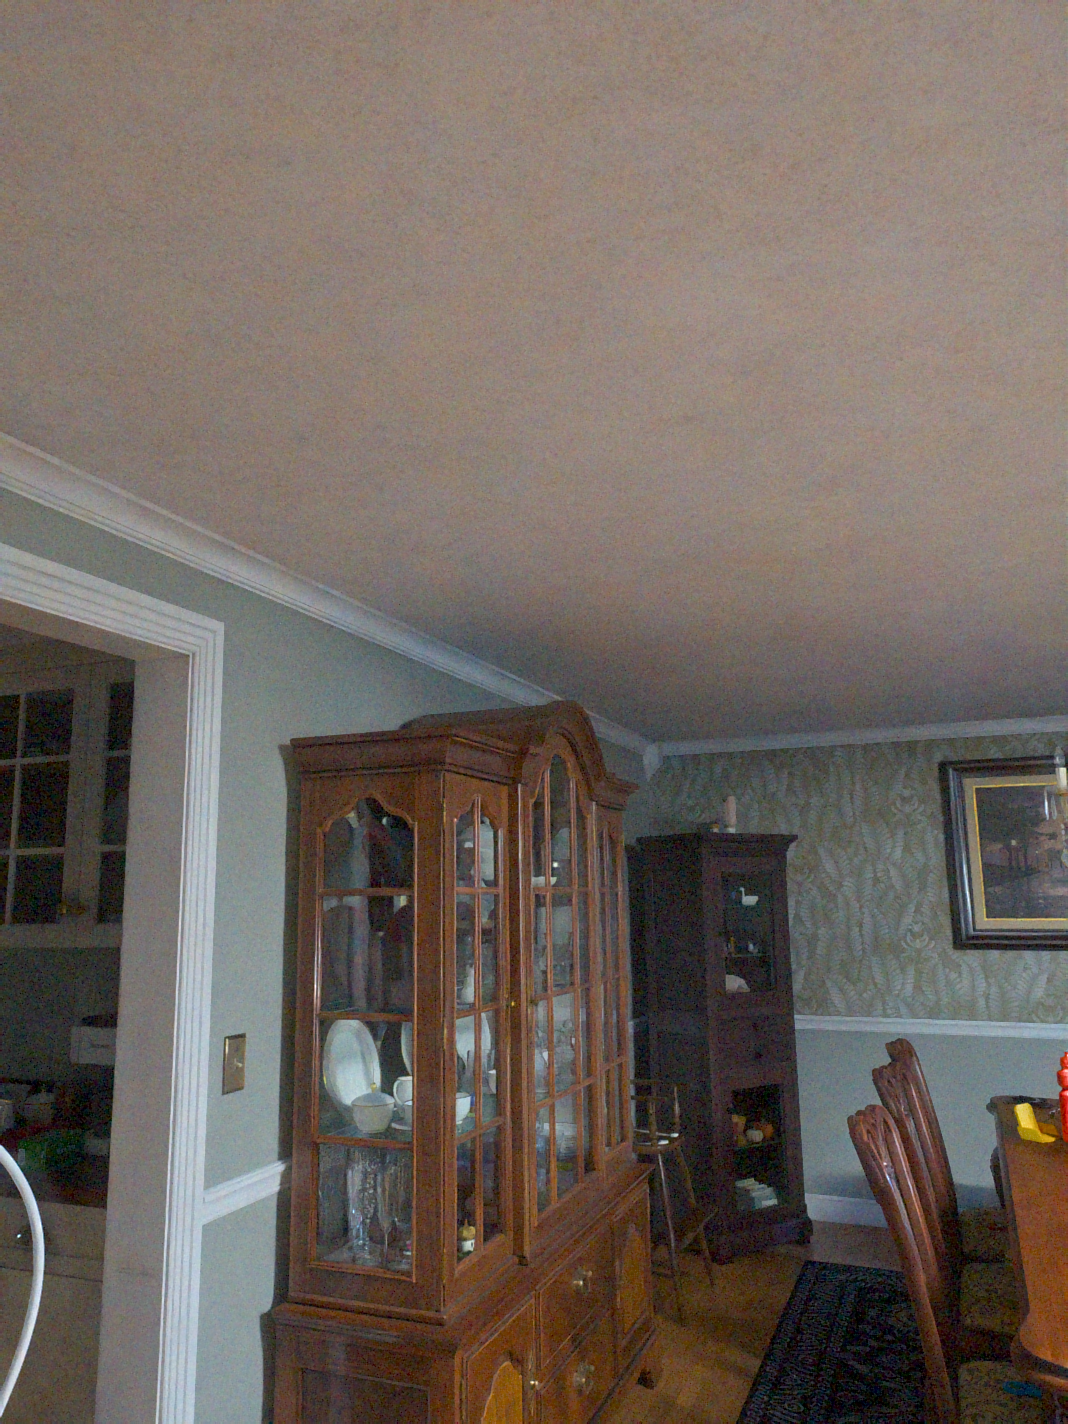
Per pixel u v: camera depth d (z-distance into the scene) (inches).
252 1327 91.79
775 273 53.80
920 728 202.40
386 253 51.67
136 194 47.25
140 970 87.56
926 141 44.63
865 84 41.44
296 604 105.08
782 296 55.87
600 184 46.90
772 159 45.50
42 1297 91.99
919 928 198.54
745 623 123.54
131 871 89.45
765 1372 135.30
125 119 42.77
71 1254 91.90
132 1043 86.77
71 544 79.22
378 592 108.93
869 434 72.87
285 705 103.02
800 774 210.94
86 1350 89.86
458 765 98.07
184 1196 84.63
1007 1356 105.72
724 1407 126.75
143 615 84.86
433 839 95.14
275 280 53.81
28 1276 92.89
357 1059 104.65
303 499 83.26
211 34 38.66
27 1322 31.33
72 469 76.20
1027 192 48.00
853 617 121.53
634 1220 131.07
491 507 85.47
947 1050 193.77
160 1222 83.20
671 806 219.91
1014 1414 86.33
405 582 105.57
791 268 53.39
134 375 63.37
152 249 51.20
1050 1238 91.23
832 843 206.68
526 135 43.85
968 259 52.94
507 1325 94.89
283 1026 98.90
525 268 53.03
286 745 102.67
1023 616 122.23
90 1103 112.66
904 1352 140.88
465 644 131.99
